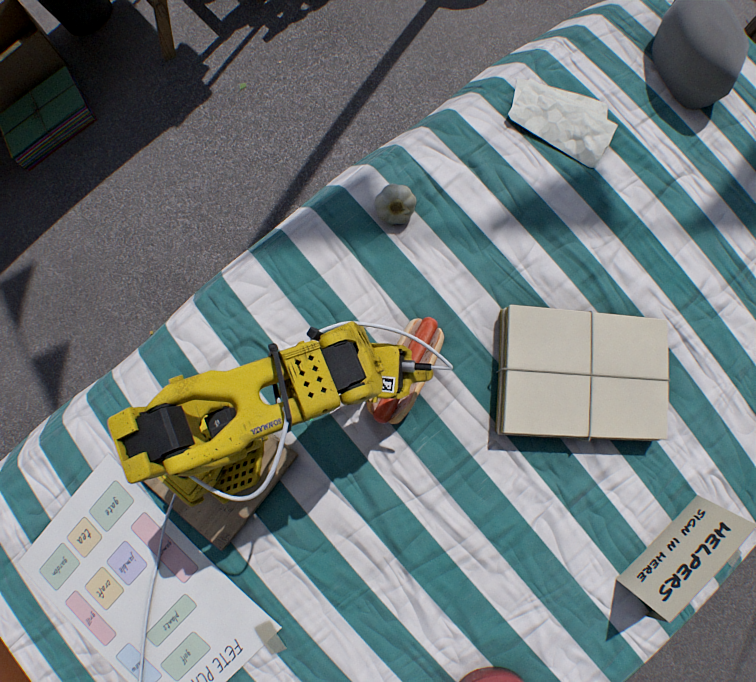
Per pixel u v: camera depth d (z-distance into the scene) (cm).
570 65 66.6
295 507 57.3
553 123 63.4
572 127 63.2
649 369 56.0
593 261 61.7
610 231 62.4
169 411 33.4
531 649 54.2
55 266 139.9
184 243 140.4
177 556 56.2
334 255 62.0
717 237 62.3
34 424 132.3
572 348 56.5
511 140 64.5
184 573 55.9
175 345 60.4
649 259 61.8
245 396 35.2
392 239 62.3
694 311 60.6
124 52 152.3
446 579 55.8
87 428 58.8
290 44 151.2
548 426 55.1
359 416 58.9
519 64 67.0
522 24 152.4
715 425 58.2
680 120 65.3
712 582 55.0
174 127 146.7
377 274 61.6
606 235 62.3
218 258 139.5
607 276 61.4
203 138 145.8
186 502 49.1
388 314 60.8
